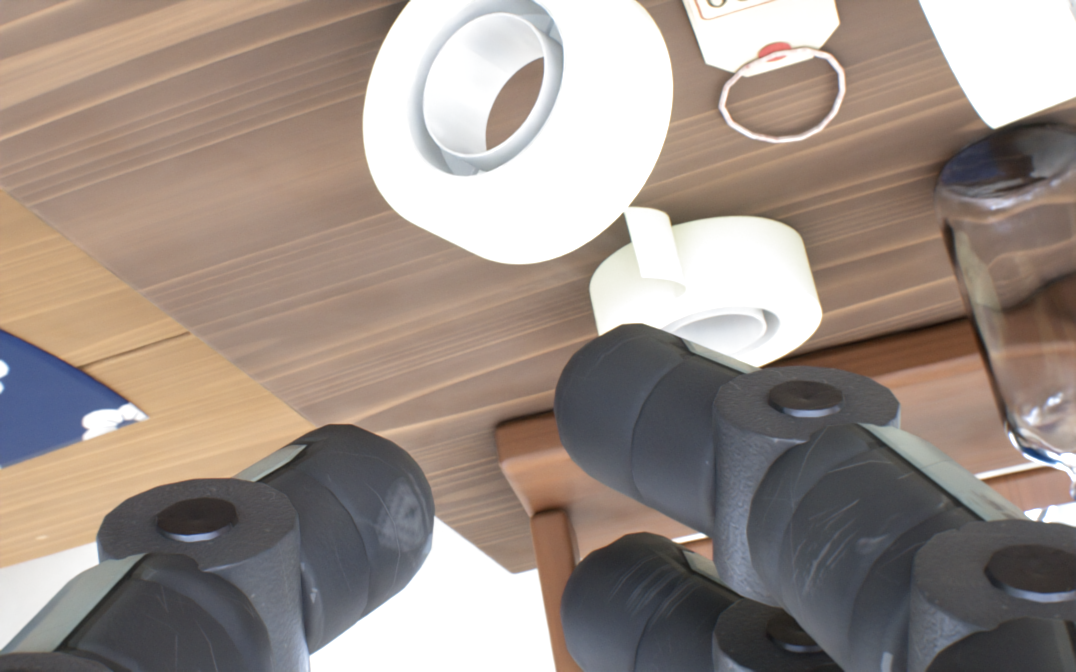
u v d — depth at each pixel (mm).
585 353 180
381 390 512
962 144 434
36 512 720
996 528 138
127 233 415
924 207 461
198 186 401
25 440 655
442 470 573
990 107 307
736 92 399
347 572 175
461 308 473
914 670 133
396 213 425
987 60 298
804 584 148
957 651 126
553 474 543
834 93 405
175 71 362
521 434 538
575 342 502
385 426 535
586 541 602
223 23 350
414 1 346
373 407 522
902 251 481
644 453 170
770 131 416
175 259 429
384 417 529
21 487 695
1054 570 131
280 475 179
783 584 152
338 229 427
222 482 177
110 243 418
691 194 437
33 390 620
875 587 139
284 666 168
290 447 186
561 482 550
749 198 443
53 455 673
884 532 142
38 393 622
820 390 163
